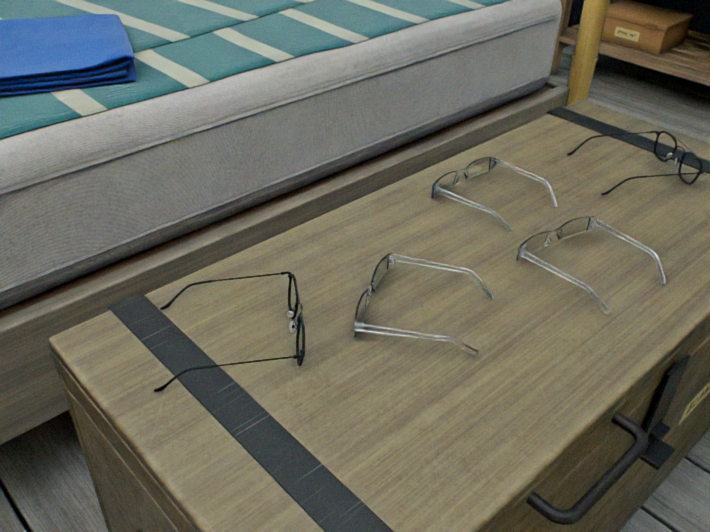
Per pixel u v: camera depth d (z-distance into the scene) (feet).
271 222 3.652
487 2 4.523
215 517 1.797
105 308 3.166
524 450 1.996
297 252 2.783
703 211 3.113
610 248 2.854
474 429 2.055
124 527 2.633
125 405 2.103
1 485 3.627
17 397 3.056
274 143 3.559
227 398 2.126
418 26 4.096
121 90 3.176
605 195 3.212
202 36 3.834
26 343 2.965
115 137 2.958
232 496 1.850
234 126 3.336
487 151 3.557
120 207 3.104
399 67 3.934
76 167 2.868
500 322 2.456
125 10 4.183
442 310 2.504
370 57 3.800
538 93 5.196
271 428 2.034
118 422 2.051
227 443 1.993
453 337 2.386
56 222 2.923
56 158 2.815
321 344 2.343
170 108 3.119
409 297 2.562
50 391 3.164
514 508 1.931
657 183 3.317
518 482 1.905
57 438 3.852
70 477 3.644
